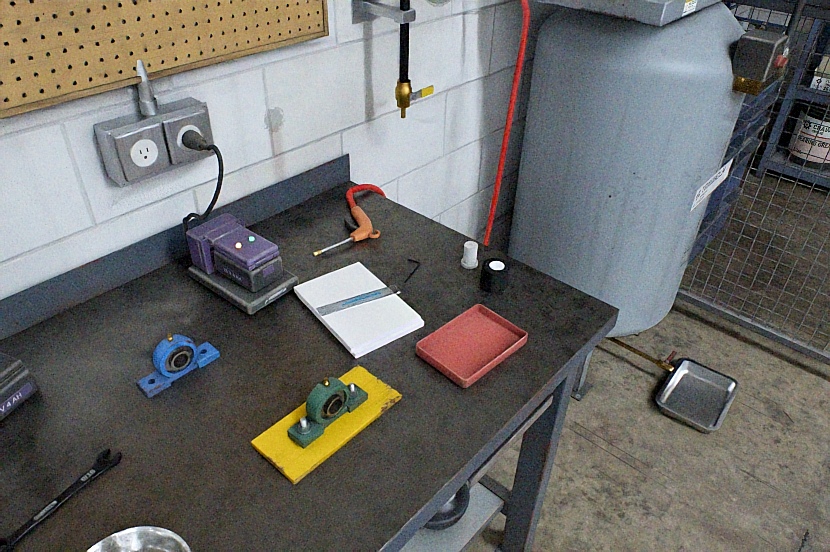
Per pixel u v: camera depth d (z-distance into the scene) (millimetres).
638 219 1748
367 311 1122
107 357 1035
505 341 1093
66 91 956
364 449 898
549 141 1767
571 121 1677
